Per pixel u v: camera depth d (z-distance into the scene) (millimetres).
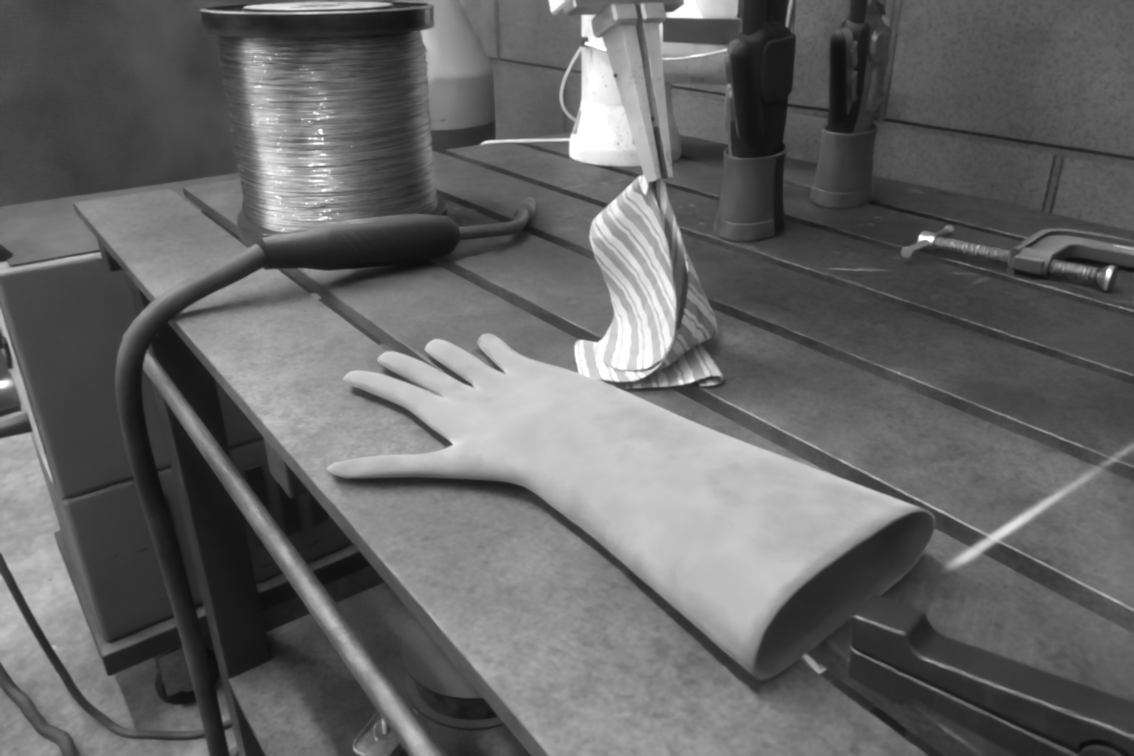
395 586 382
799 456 487
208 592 1116
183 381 1003
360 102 738
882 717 1060
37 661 1502
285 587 1400
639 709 311
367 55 728
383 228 719
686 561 342
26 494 1970
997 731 276
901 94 1062
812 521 349
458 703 1098
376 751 943
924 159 1060
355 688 1162
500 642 342
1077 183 925
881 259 765
